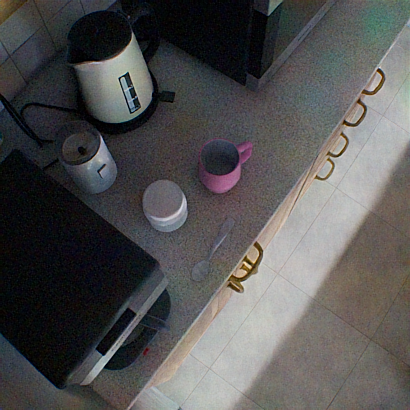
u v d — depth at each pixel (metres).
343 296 1.699
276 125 0.931
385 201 1.837
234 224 0.855
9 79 0.918
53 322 0.470
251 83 0.918
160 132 0.928
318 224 1.805
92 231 0.507
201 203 0.871
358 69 0.983
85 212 0.515
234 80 0.952
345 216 1.816
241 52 0.849
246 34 0.792
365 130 1.959
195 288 0.812
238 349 1.635
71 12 0.957
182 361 1.479
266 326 1.664
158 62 0.993
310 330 1.656
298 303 1.693
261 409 1.554
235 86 0.967
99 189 0.861
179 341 0.781
